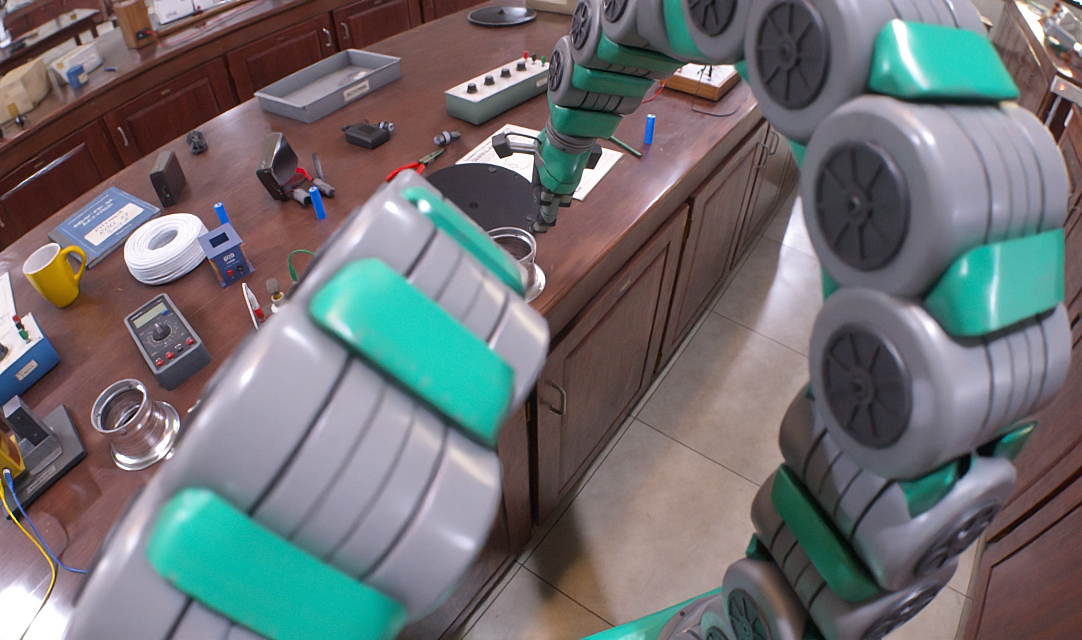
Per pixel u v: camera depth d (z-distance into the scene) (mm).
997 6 4903
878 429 210
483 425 200
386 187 290
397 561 170
